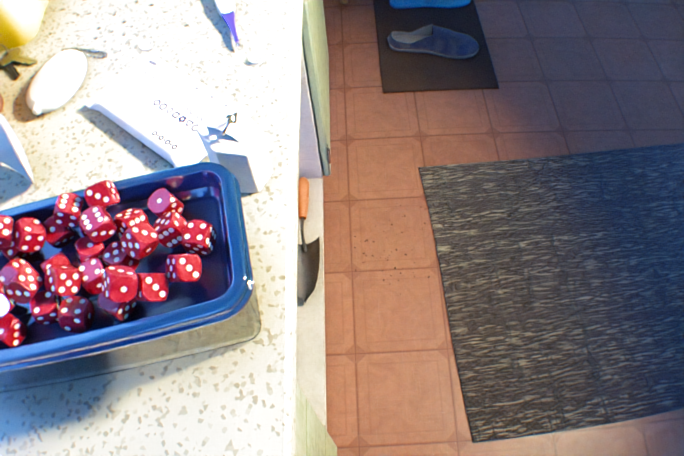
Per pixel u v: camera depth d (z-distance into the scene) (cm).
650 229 122.5
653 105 142.6
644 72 149.1
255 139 37.8
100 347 28.4
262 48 49.9
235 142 37.3
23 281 28.4
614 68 150.2
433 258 122.7
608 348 109.2
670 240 120.8
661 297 114.0
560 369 107.8
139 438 32.9
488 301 116.1
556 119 141.1
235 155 37.2
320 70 105.1
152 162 43.8
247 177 39.6
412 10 165.2
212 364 35.1
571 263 119.4
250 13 52.7
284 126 44.8
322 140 111.6
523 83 148.2
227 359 35.2
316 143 110.9
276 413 33.3
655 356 107.6
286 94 46.6
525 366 108.6
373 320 116.2
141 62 49.2
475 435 102.6
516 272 119.1
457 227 125.6
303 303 107.4
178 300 30.9
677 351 107.7
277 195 41.4
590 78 148.4
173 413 33.6
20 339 29.5
